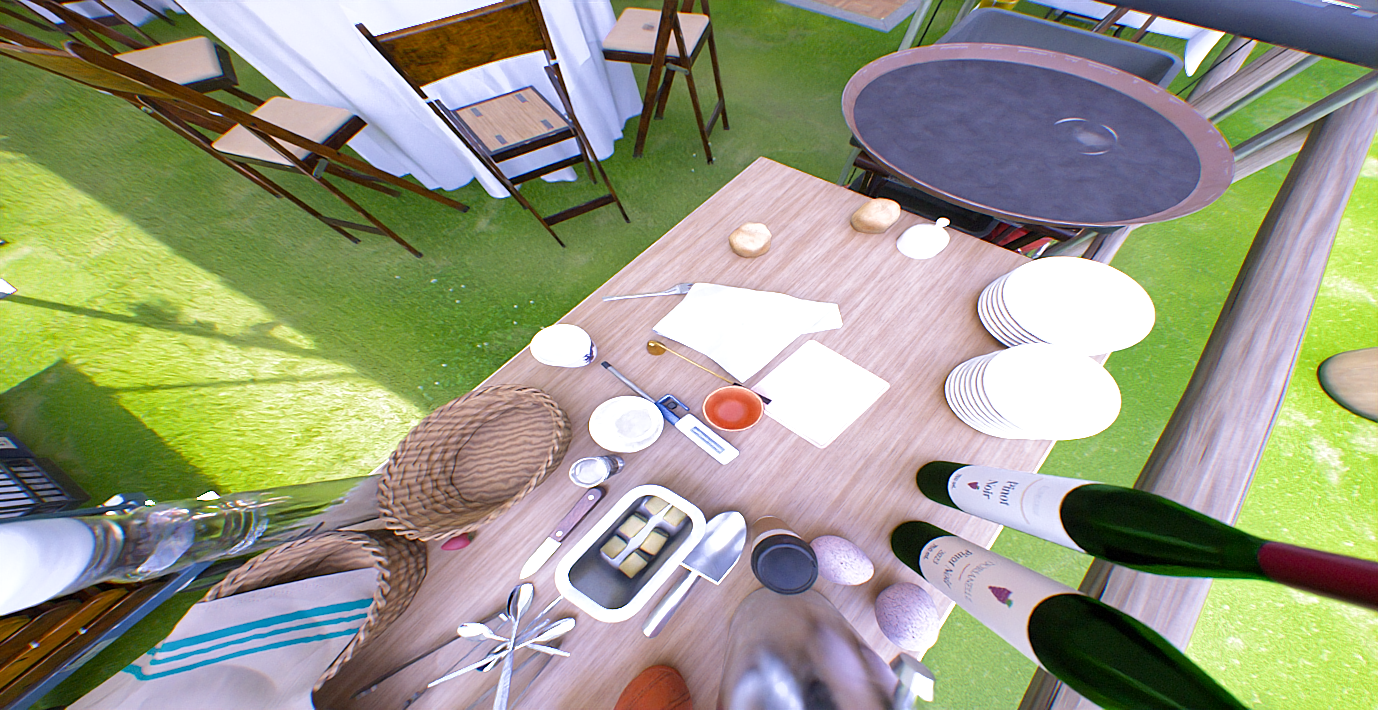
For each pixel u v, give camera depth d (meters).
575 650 0.329
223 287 1.362
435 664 0.327
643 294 0.454
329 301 1.333
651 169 1.548
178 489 1.084
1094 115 0.506
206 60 1.125
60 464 1.129
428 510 0.335
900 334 0.438
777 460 0.387
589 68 1.275
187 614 0.283
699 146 1.593
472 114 1.056
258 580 0.313
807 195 0.519
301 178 1.558
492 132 1.027
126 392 1.216
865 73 0.530
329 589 0.332
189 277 1.377
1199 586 0.318
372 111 1.143
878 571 0.348
